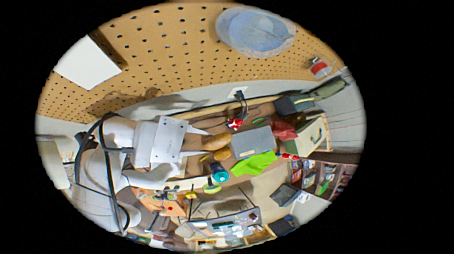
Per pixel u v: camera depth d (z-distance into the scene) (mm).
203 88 315
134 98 220
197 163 544
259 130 581
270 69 201
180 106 440
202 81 231
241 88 365
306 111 1019
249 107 608
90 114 193
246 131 580
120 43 55
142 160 126
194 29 67
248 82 324
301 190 880
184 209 776
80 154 61
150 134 132
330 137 648
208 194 1284
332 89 287
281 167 1360
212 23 56
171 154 217
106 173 87
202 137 572
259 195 1254
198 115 572
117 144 141
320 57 83
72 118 154
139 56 97
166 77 178
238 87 353
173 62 137
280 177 1319
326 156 623
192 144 564
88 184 55
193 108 519
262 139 571
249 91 427
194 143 565
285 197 996
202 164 543
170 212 691
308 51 81
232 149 560
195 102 436
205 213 1179
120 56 80
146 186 244
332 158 494
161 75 167
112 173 97
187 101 401
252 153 555
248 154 554
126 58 90
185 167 525
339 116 464
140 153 124
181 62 142
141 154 125
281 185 1252
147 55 101
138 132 123
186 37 82
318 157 738
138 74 140
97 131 117
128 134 150
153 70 144
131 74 132
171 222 968
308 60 122
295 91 550
